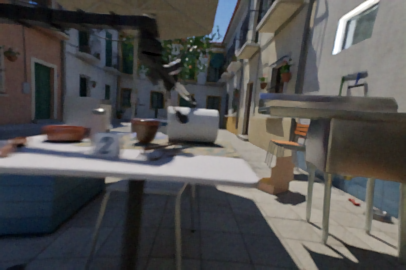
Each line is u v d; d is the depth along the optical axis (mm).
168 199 2159
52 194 1489
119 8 3250
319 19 3959
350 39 3499
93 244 1177
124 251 778
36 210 1494
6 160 472
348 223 2066
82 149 617
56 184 1500
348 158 1579
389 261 1606
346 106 1952
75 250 1384
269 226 1817
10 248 1417
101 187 2206
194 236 1571
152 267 1261
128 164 485
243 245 1523
